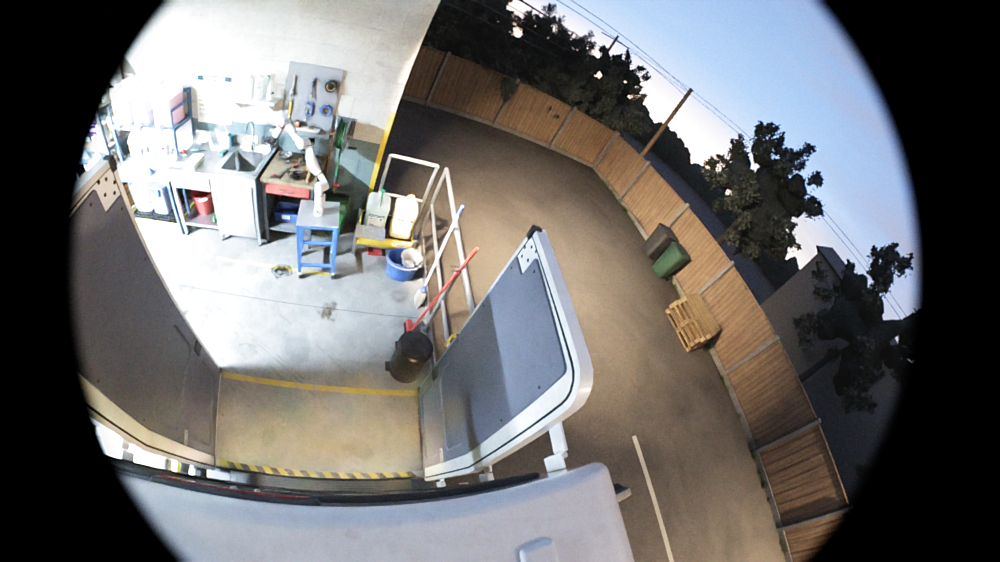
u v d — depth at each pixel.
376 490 1.773
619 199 10.389
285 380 1.971
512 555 0.356
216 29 1.254
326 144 2.546
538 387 0.989
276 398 1.839
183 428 0.935
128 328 0.605
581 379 0.842
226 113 1.867
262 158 2.271
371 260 3.198
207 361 1.414
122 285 0.576
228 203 2.058
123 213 0.549
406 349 2.205
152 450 0.620
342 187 2.990
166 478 0.201
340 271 2.912
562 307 0.990
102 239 0.448
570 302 1.027
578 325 0.968
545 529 0.411
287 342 2.177
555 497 0.466
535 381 1.015
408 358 2.178
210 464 1.156
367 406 2.199
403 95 8.126
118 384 0.498
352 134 2.551
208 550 0.162
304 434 1.787
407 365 2.236
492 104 9.104
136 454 0.873
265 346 2.041
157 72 1.206
